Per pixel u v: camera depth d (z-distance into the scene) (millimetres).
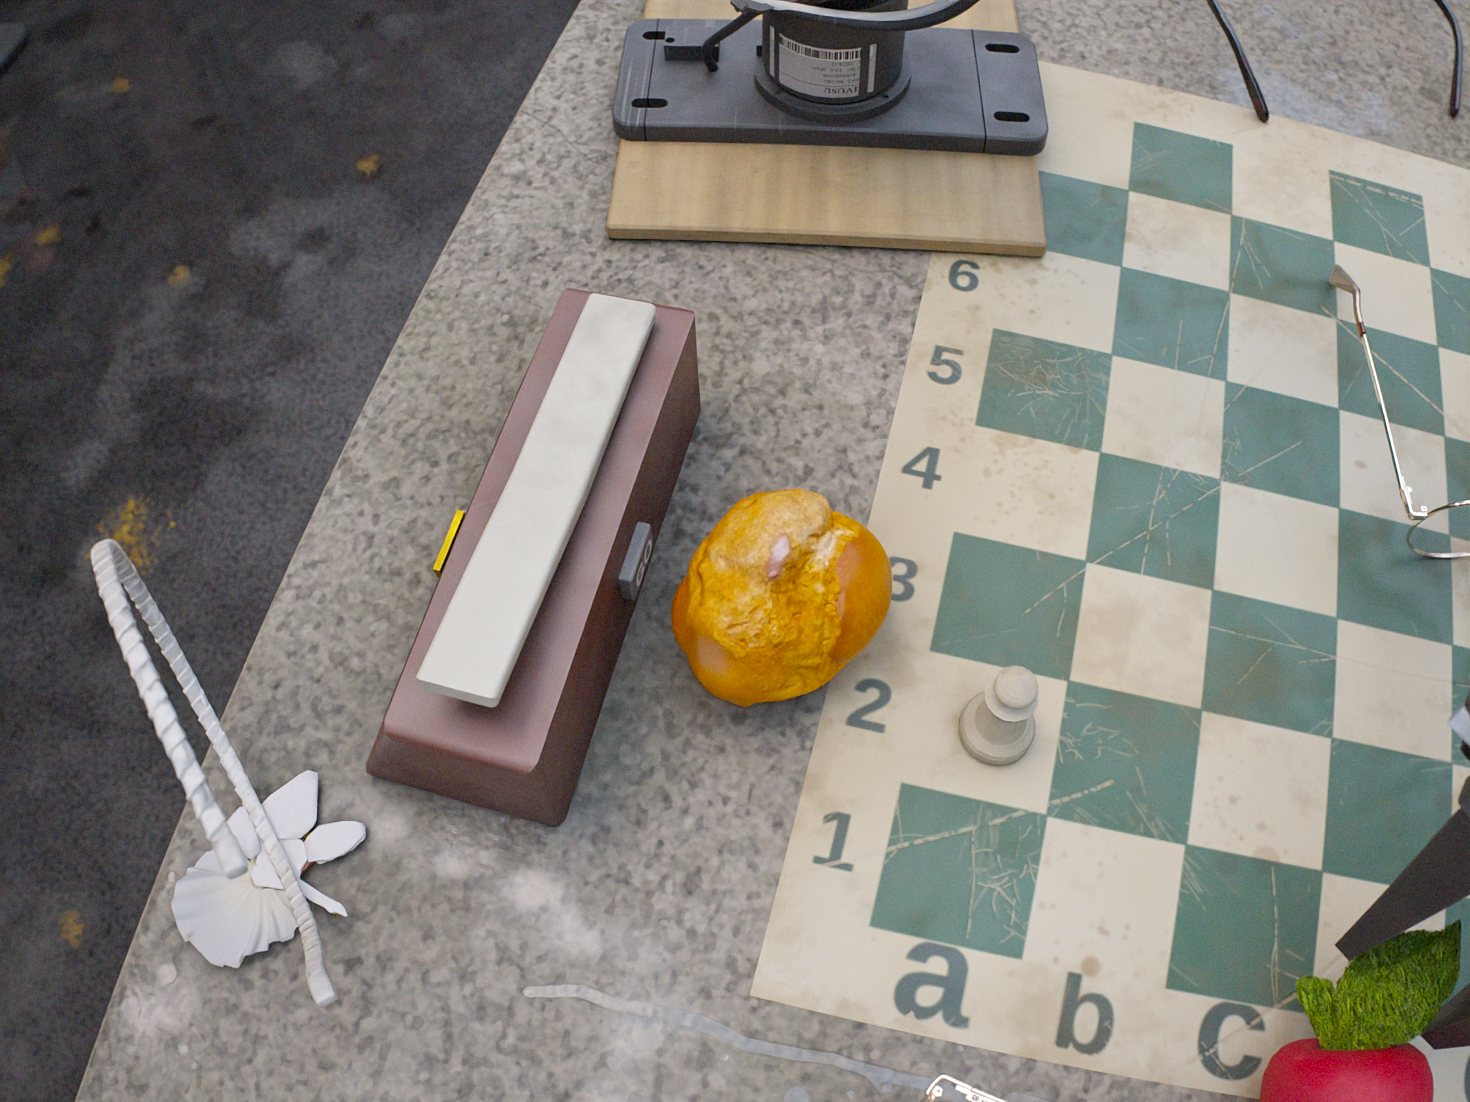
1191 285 498
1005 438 461
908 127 515
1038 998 364
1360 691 411
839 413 467
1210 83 562
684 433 447
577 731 384
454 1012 363
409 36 1667
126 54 1682
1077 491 450
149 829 1119
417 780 384
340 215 1495
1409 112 558
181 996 362
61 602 1237
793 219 502
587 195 522
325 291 1435
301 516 1286
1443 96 566
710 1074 354
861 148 522
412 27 1677
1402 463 456
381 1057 355
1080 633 423
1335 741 402
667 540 441
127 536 1275
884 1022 361
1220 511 446
